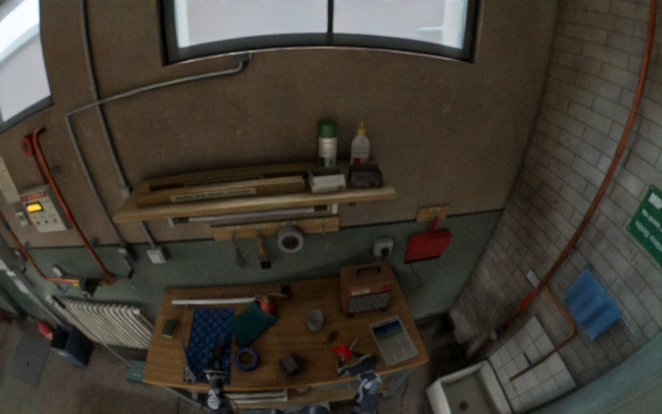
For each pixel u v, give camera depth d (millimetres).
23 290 961
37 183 690
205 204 727
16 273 881
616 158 569
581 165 789
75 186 779
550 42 765
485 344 1430
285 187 776
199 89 727
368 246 1320
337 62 769
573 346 780
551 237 1001
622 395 248
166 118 753
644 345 395
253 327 1120
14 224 738
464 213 1314
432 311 1974
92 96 606
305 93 816
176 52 654
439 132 992
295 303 1257
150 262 1130
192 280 1259
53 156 662
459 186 1189
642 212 493
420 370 1705
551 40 759
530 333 1083
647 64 330
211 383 745
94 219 903
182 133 802
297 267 1323
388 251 1262
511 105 955
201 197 737
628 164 545
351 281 1098
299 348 1051
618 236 612
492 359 1389
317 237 1218
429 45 796
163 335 990
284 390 1345
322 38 739
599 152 681
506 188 1266
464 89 887
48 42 398
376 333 1123
